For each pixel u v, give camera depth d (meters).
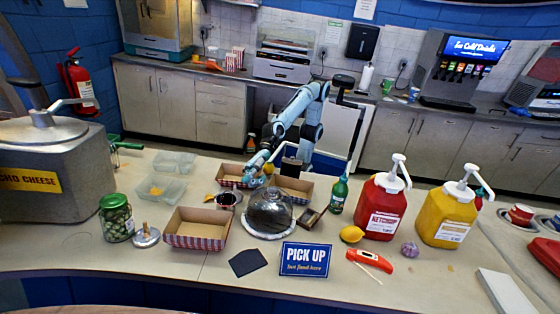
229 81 2.896
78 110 2.415
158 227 0.984
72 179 0.870
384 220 1.026
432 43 2.960
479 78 2.865
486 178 3.307
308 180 1.348
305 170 1.635
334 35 3.201
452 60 2.786
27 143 0.817
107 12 2.756
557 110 3.136
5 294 1.113
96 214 0.995
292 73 2.887
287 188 1.271
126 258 0.868
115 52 2.919
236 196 1.067
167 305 0.969
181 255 0.903
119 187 1.124
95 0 2.616
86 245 0.890
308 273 0.900
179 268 0.864
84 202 0.929
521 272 1.066
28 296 0.942
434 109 2.907
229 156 3.306
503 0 2.973
